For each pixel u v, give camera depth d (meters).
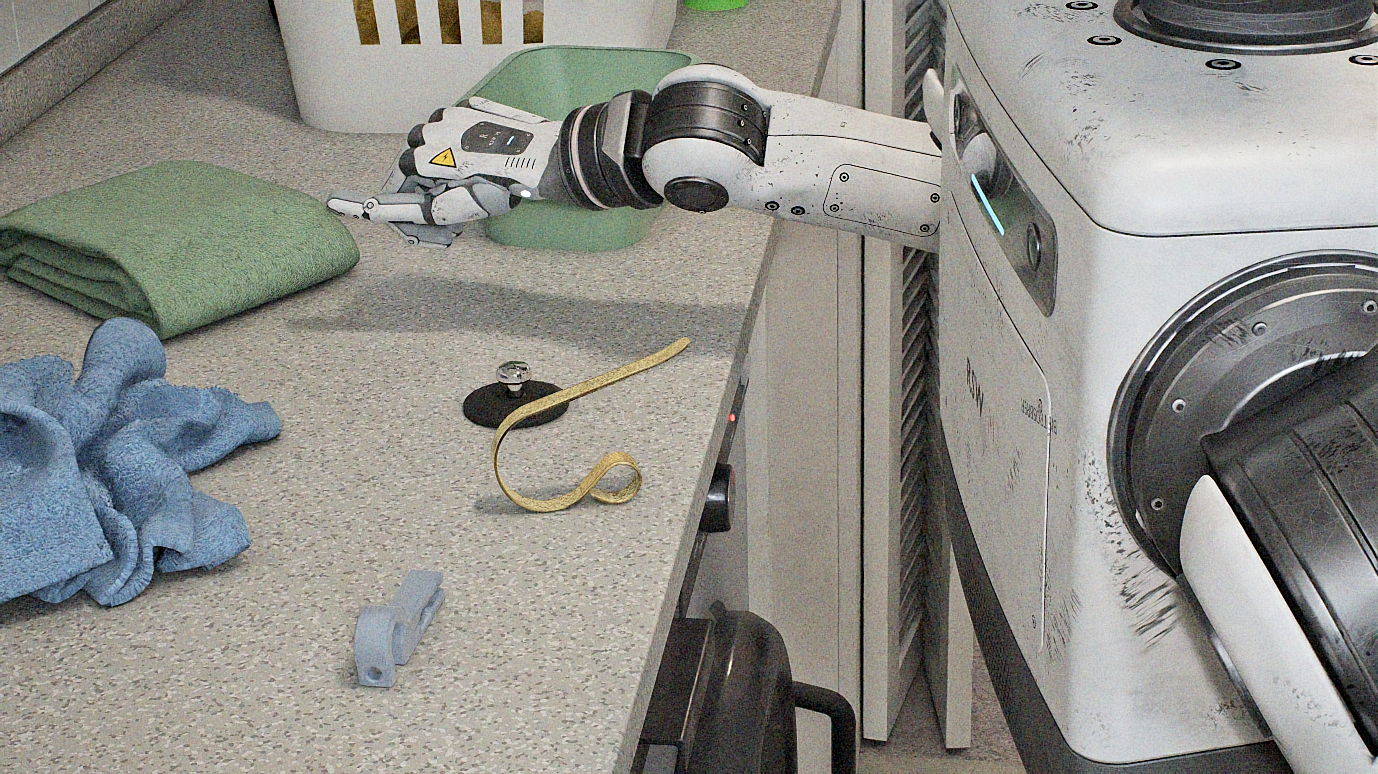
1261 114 0.671
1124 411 0.663
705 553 1.507
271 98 1.853
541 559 1.110
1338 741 0.569
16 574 1.062
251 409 1.231
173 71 1.936
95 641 1.049
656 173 1.252
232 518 1.110
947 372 0.910
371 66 1.730
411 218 1.323
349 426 1.259
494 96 1.566
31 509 1.073
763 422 1.746
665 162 1.244
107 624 1.063
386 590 1.086
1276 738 0.594
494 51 1.716
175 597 1.085
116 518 1.085
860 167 1.251
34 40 1.826
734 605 1.691
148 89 1.888
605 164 1.269
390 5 1.704
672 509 1.155
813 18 2.034
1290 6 0.728
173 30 2.062
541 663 1.019
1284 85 0.696
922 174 1.256
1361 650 0.557
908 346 2.452
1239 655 0.575
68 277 1.434
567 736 0.963
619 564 1.103
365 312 1.415
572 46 1.632
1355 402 0.590
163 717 0.987
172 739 0.970
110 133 1.778
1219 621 0.579
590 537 1.129
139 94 1.875
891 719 2.560
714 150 1.235
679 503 1.161
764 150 1.264
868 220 1.267
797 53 1.930
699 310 1.401
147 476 1.125
